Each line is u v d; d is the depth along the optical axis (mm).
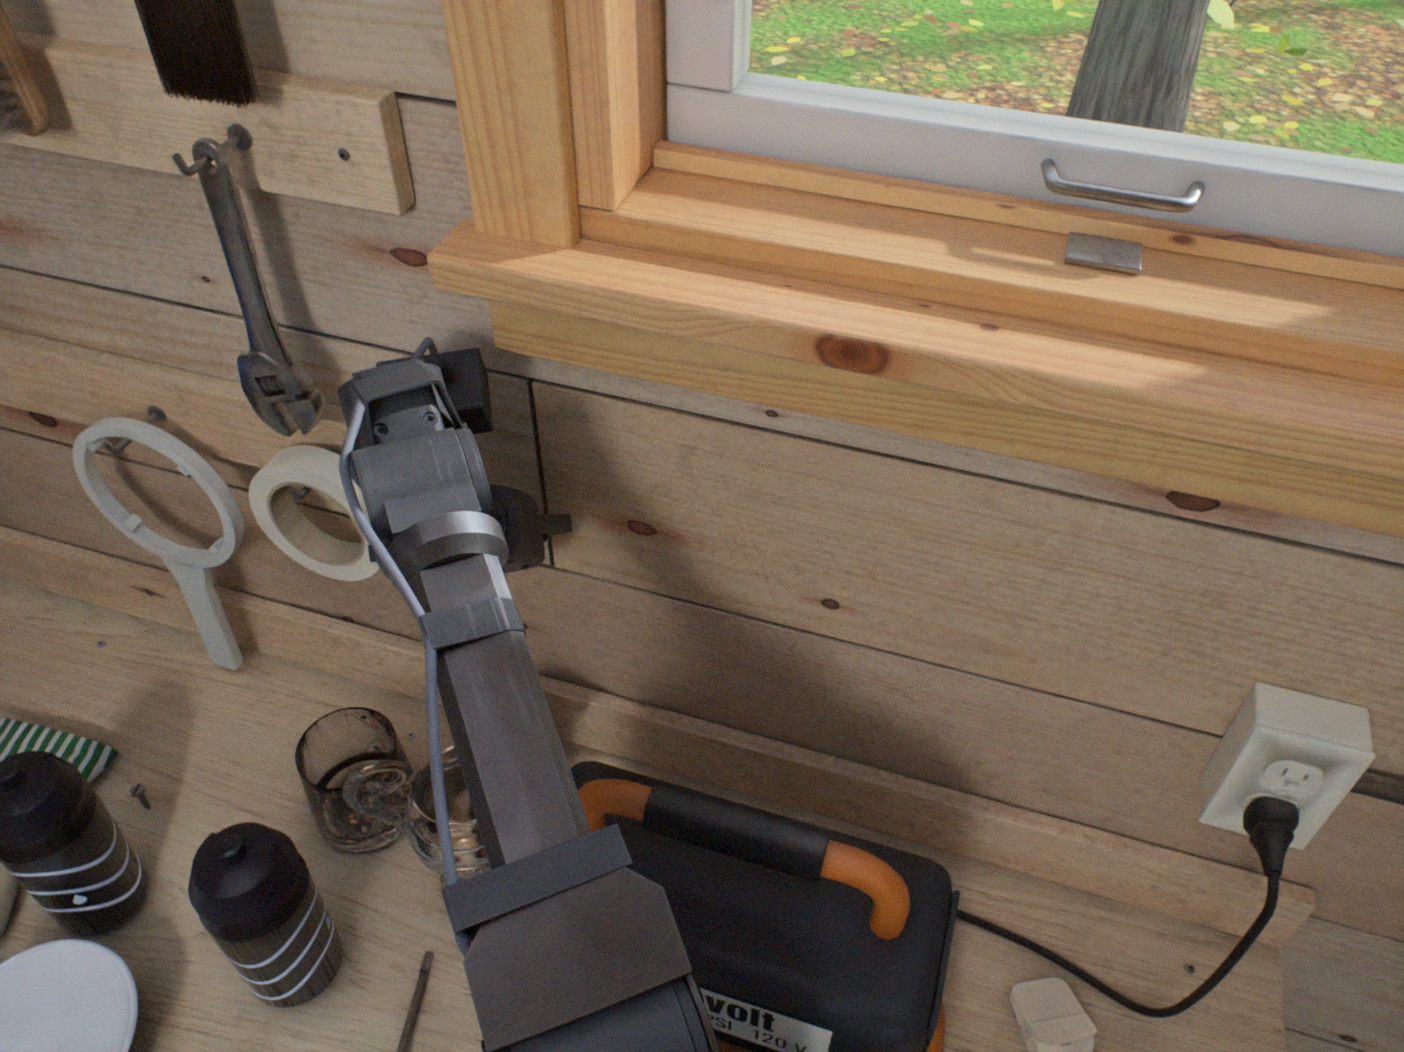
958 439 641
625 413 730
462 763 453
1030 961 859
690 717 936
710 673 895
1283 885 832
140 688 1038
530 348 699
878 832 938
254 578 1019
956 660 791
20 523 1088
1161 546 665
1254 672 709
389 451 517
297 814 944
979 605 747
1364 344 544
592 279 611
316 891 784
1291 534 630
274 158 652
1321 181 572
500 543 515
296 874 742
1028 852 889
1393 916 829
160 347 836
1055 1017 806
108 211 756
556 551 851
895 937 607
